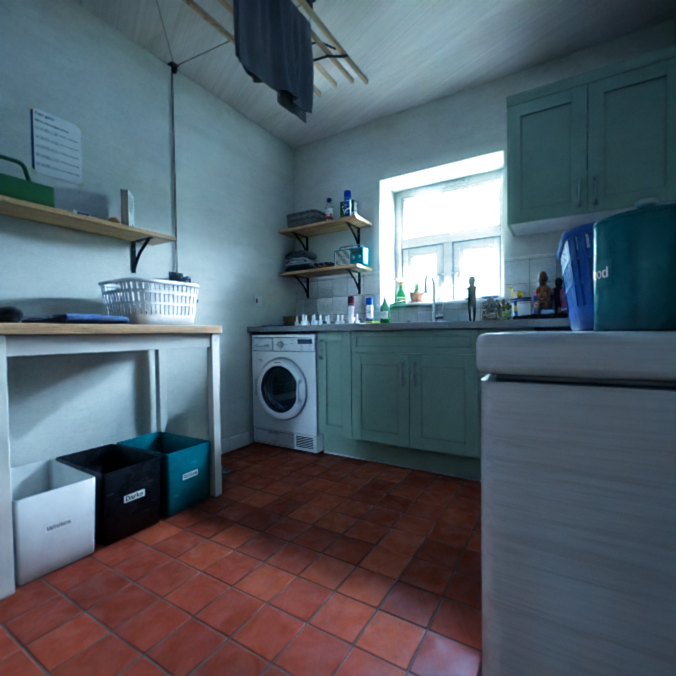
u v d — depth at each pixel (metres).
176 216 2.350
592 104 1.948
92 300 1.948
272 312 3.143
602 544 0.443
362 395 2.434
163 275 2.291
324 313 3.255
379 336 2.358
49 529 1.342
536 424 0.476
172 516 1.762
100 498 1.512
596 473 0.444
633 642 0.430
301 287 3.377
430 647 1.010
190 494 1.849
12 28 1.664
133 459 1.821
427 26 2.052
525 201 2.130
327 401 2.578
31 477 1.631
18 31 1.682
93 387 1.953
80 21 1.897
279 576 1.316
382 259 2.996
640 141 1.858
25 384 1.707
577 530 0.456
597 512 0.445
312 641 1.036
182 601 1.198
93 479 1.460
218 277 2.654
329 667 0.954
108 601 1.204
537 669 0.483
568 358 0.455
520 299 2.116
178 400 2.382
